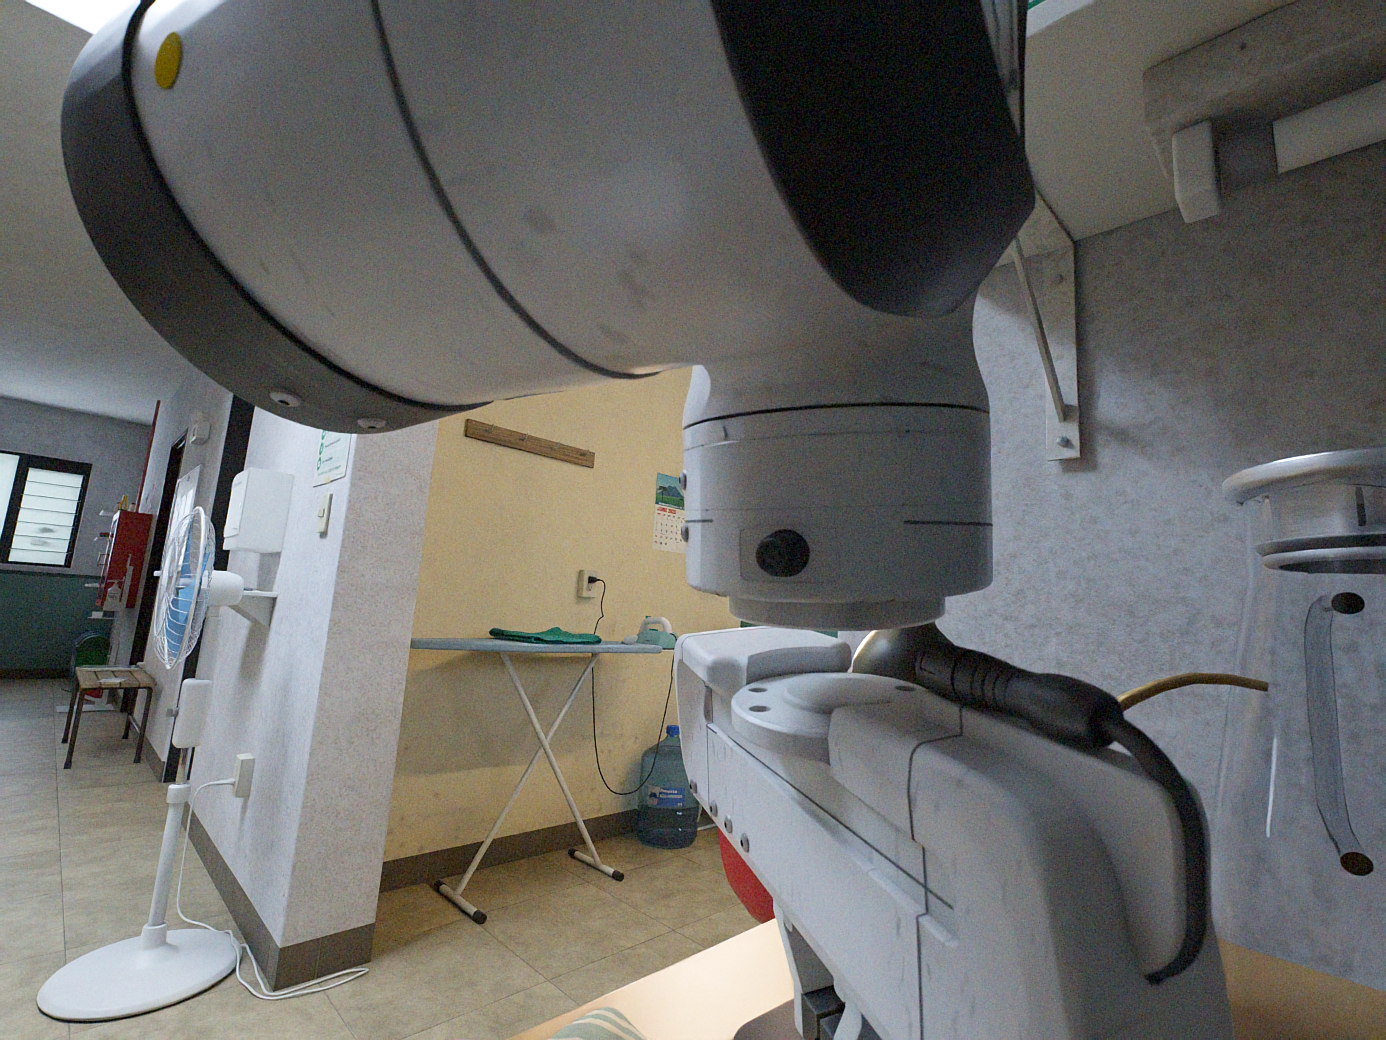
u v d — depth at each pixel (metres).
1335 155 0.421
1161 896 0.098
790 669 0.225
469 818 2.412
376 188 0.093
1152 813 0.099
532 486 2.699
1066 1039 0.099
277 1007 1.547
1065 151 0.432
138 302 0.126
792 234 0.082
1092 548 0.490
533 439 2.697
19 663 6.287
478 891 2.239
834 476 0.150
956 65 0.076
